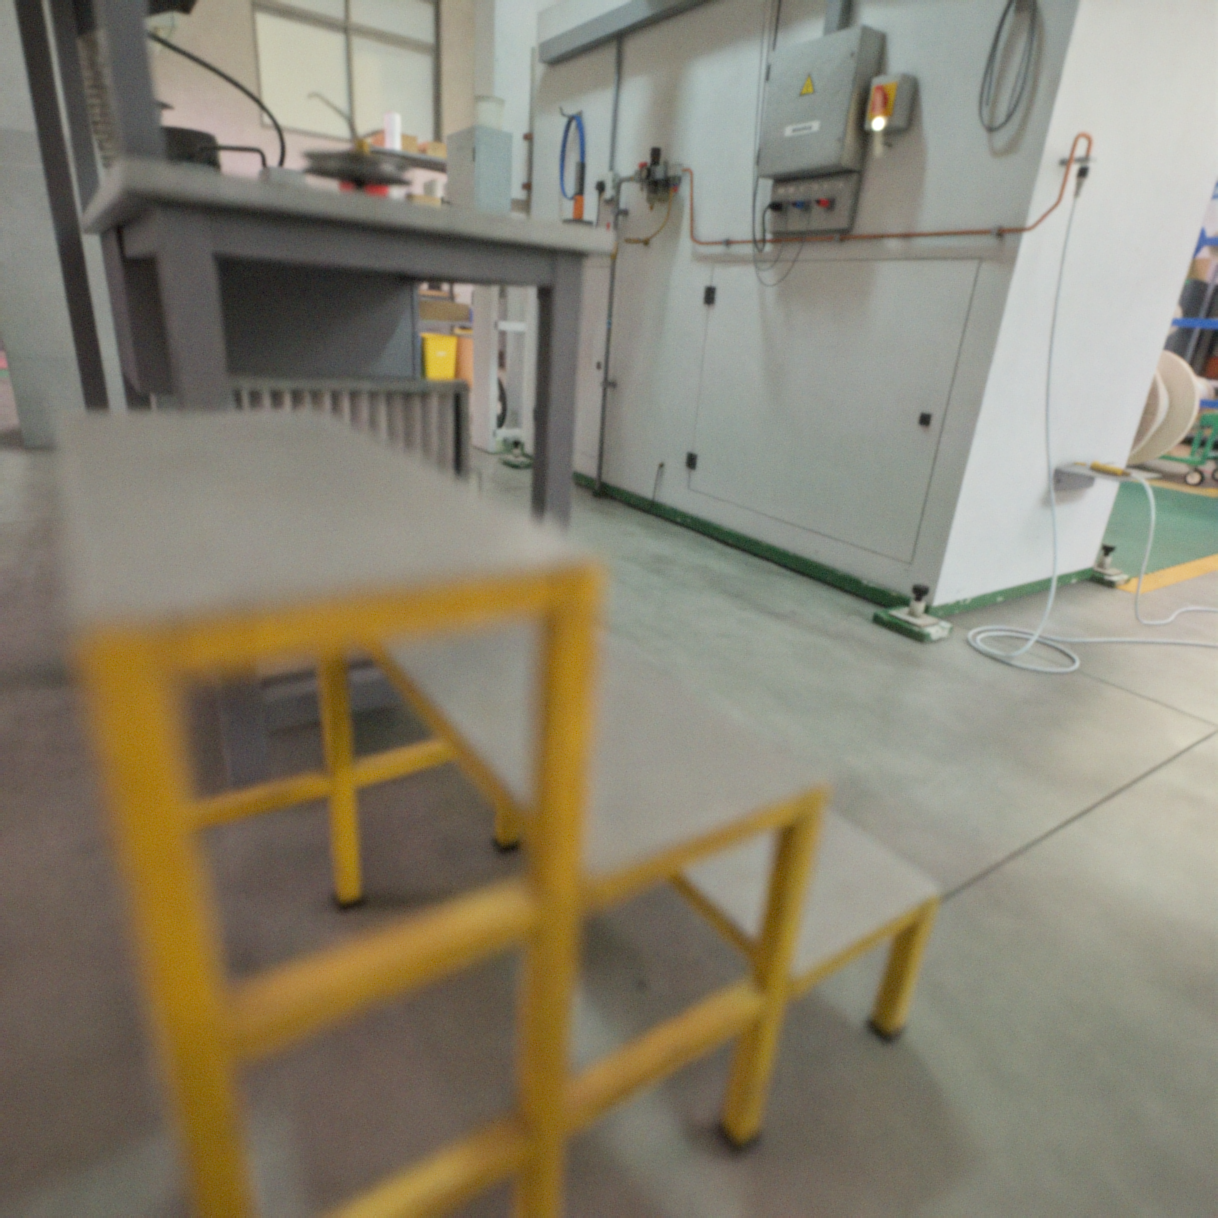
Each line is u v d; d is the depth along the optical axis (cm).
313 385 106.7
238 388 101.6
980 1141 72.2
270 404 106.9
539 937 44.7
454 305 670.7
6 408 410.9
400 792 116.7
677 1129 71.2
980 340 178.3
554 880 42.9
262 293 144.5
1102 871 111.1
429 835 107.8
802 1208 65.6
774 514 240.4
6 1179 63.3
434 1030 79.1
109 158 167.1
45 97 159.1
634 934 93.3
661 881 102.4
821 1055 79.6
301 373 153.1
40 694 136.1
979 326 178.0
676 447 275.1
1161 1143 73.3
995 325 175.0
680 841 48.3
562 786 40.7
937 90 177.8
